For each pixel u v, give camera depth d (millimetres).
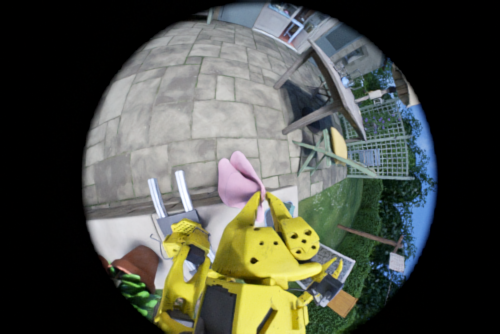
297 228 54
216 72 622
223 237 57
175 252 141
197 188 679
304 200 1243
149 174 479
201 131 658
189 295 62
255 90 843
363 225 3374
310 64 1542
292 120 1099
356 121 489
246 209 90
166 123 509
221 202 291
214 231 273
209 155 706
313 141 1322
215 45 510
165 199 513
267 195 113
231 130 772
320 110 554
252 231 54
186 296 58
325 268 169
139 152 417
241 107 793
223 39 520
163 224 179
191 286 75
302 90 1230
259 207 148
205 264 121
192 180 655
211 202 297
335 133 657
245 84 784
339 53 881
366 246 2112
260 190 125
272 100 949
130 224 133
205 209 261
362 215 4243
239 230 59
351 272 1582
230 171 211
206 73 578
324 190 1523
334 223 1986
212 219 271
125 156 343
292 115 1099
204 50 477
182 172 214
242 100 789
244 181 157
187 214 215
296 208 436
